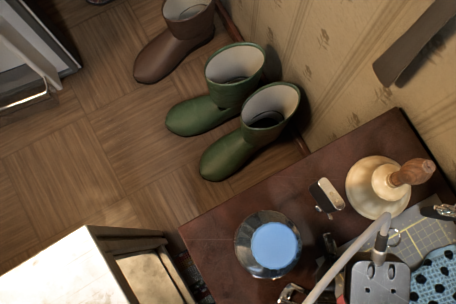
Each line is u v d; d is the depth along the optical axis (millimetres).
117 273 587
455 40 455
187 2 1188
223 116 1205
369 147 606
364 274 365
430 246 579
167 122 1231
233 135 1179
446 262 569
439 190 595
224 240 582
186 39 1215
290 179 597
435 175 599
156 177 1237
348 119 831
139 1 1335
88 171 1239
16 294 556
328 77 818
